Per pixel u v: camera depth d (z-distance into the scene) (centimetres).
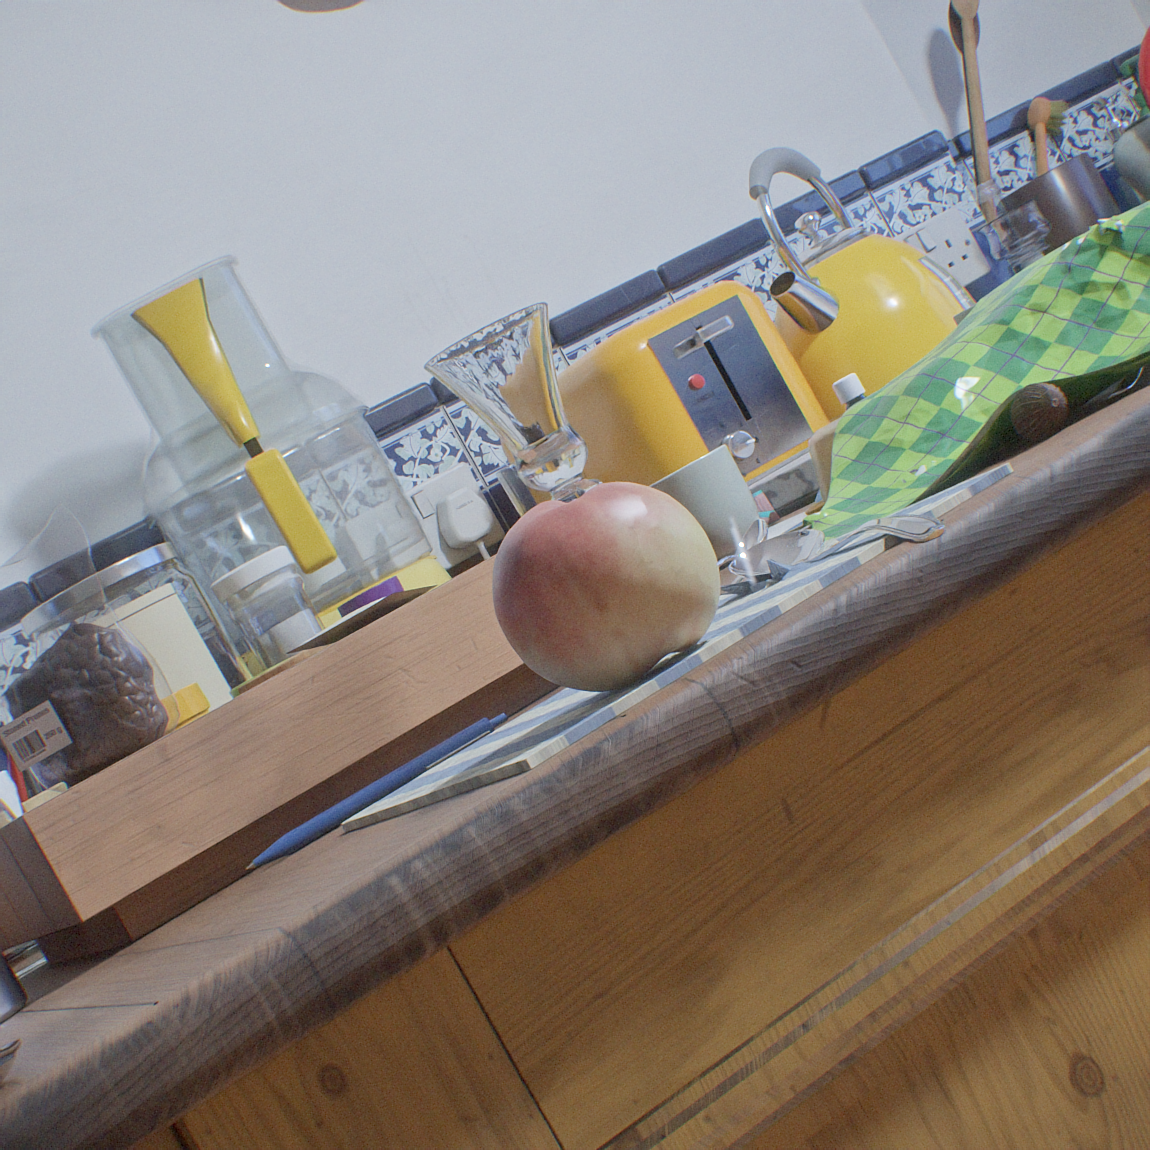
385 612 105.4
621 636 74.4
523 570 74.8
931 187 236.2
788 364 181.1
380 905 66.0
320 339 203.3
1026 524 79.0
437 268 209.9
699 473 128.3
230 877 95.4
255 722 95.5
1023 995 79.3
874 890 76.6
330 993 64.8
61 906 91.6
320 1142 66.6
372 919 65.7
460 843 67.6
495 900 67.8
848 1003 74.4
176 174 200.6
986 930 77.5
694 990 72.9
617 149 221.3
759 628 76.2
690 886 73.6
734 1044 73.1
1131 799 81.2
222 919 79.5
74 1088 61.2
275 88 206.6
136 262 197.2
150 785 92.6
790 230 228.3
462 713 102.4
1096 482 80.7
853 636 74.9
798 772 76.3
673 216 222.5
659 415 174.9
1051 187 249.2
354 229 207.0
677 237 222.2
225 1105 65.6
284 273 203.1
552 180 217.3
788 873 75.3
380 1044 68.0
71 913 90.7
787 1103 73.3
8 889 98.6
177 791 93.1
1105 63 272.5
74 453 191.2
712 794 74.7
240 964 64.3
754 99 229.8
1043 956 80.0
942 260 230.5
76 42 199.1
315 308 203.7
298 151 206.3
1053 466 80.5
